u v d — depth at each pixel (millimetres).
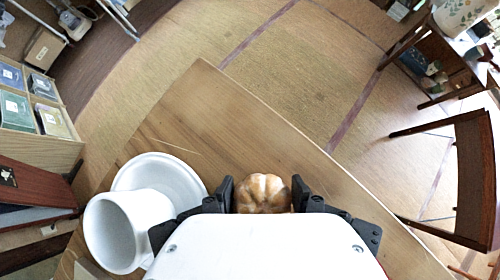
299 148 176
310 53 953
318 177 171
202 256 53
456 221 381
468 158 372
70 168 919
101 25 1130
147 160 161
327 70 931
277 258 51
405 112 869
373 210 161
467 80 708
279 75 939
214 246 59
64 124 891
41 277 410
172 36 1030
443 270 138
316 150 175
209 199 115
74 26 983
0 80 494
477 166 333
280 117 182
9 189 358
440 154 812
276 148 178
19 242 415
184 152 182
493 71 519
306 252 53
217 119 185
